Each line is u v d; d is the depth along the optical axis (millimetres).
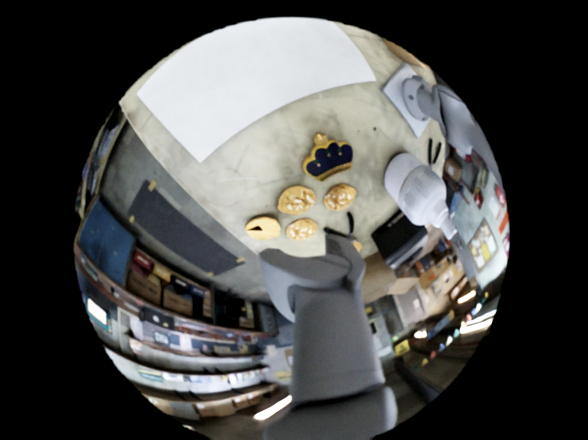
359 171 268
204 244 1619
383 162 257
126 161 600
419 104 113
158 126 116
